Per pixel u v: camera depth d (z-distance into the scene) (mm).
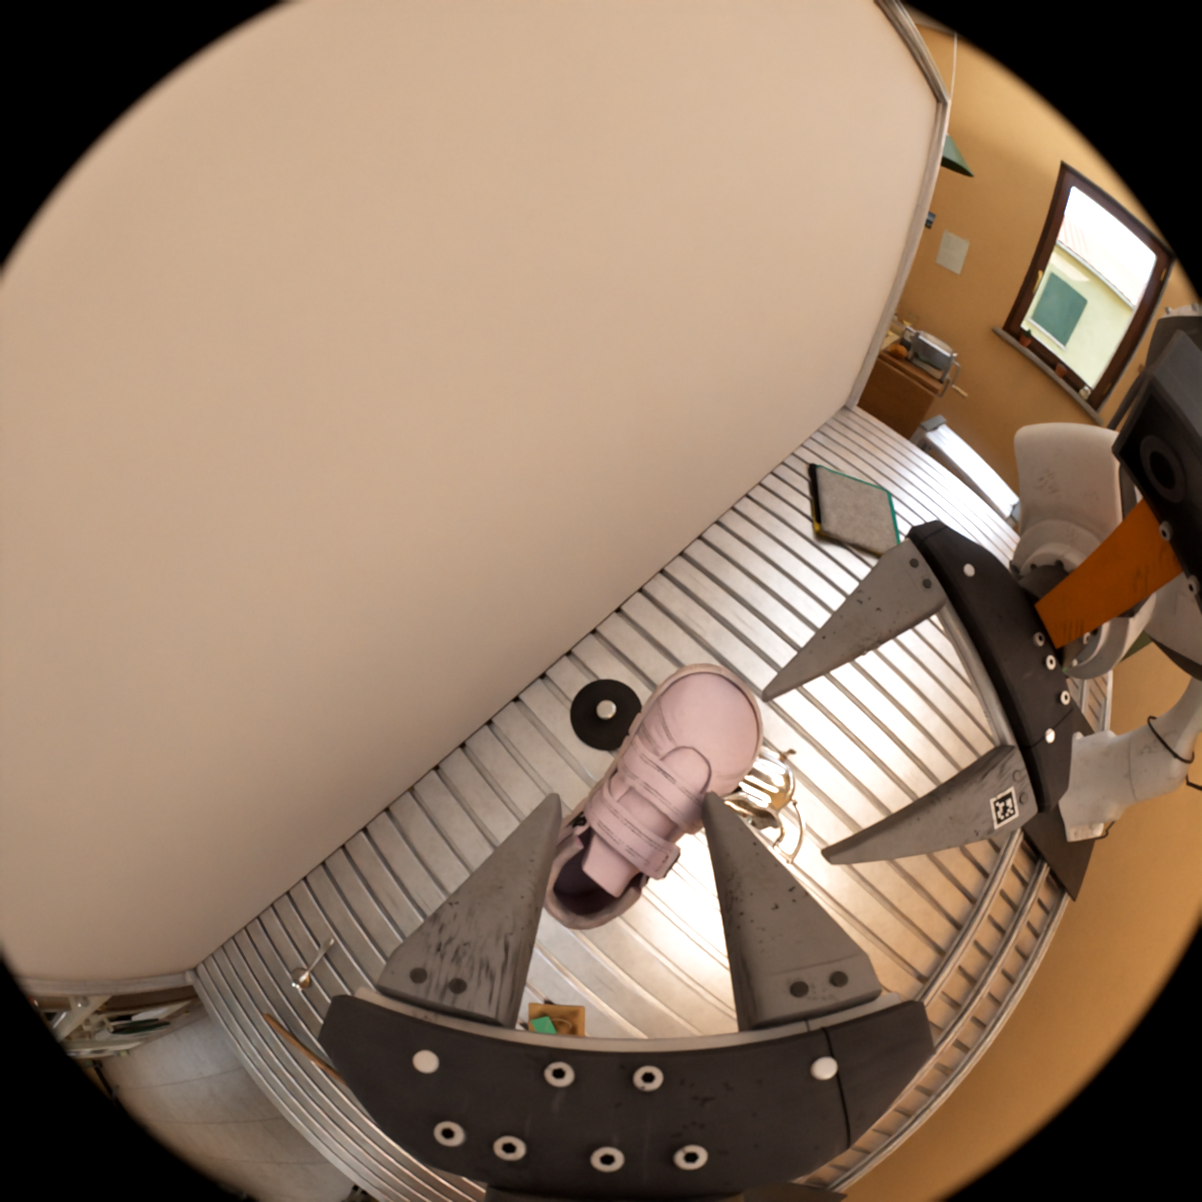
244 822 209
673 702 173
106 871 94
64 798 65
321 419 117
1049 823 262
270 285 69
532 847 118
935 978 222
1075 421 827
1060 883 222
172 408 69
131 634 91
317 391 109
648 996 290
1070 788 256
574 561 337
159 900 149
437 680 301
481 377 157
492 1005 62
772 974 63
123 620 86
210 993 216
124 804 107
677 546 502
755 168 136
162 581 96
